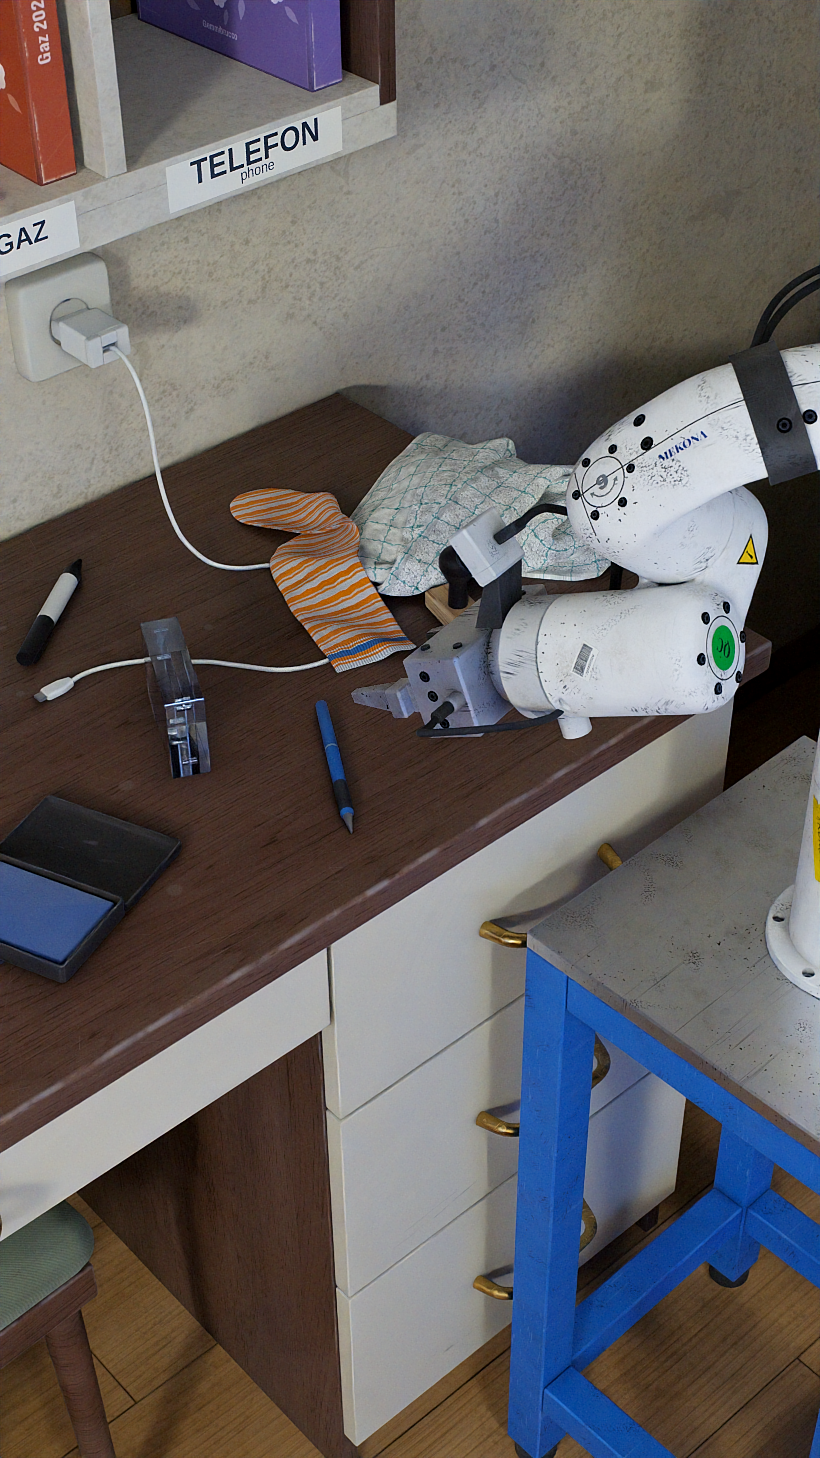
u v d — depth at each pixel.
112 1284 1.983
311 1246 1.629
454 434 2.004
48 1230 1.490
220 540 1.644
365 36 1.380
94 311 1.569
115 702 1.481
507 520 1.594
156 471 1.579
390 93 1.402
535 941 1.409
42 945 1.262
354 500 1.688
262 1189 1.657
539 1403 1.747
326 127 1.377
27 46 1.212
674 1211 2.043
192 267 1.670
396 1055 1.488
